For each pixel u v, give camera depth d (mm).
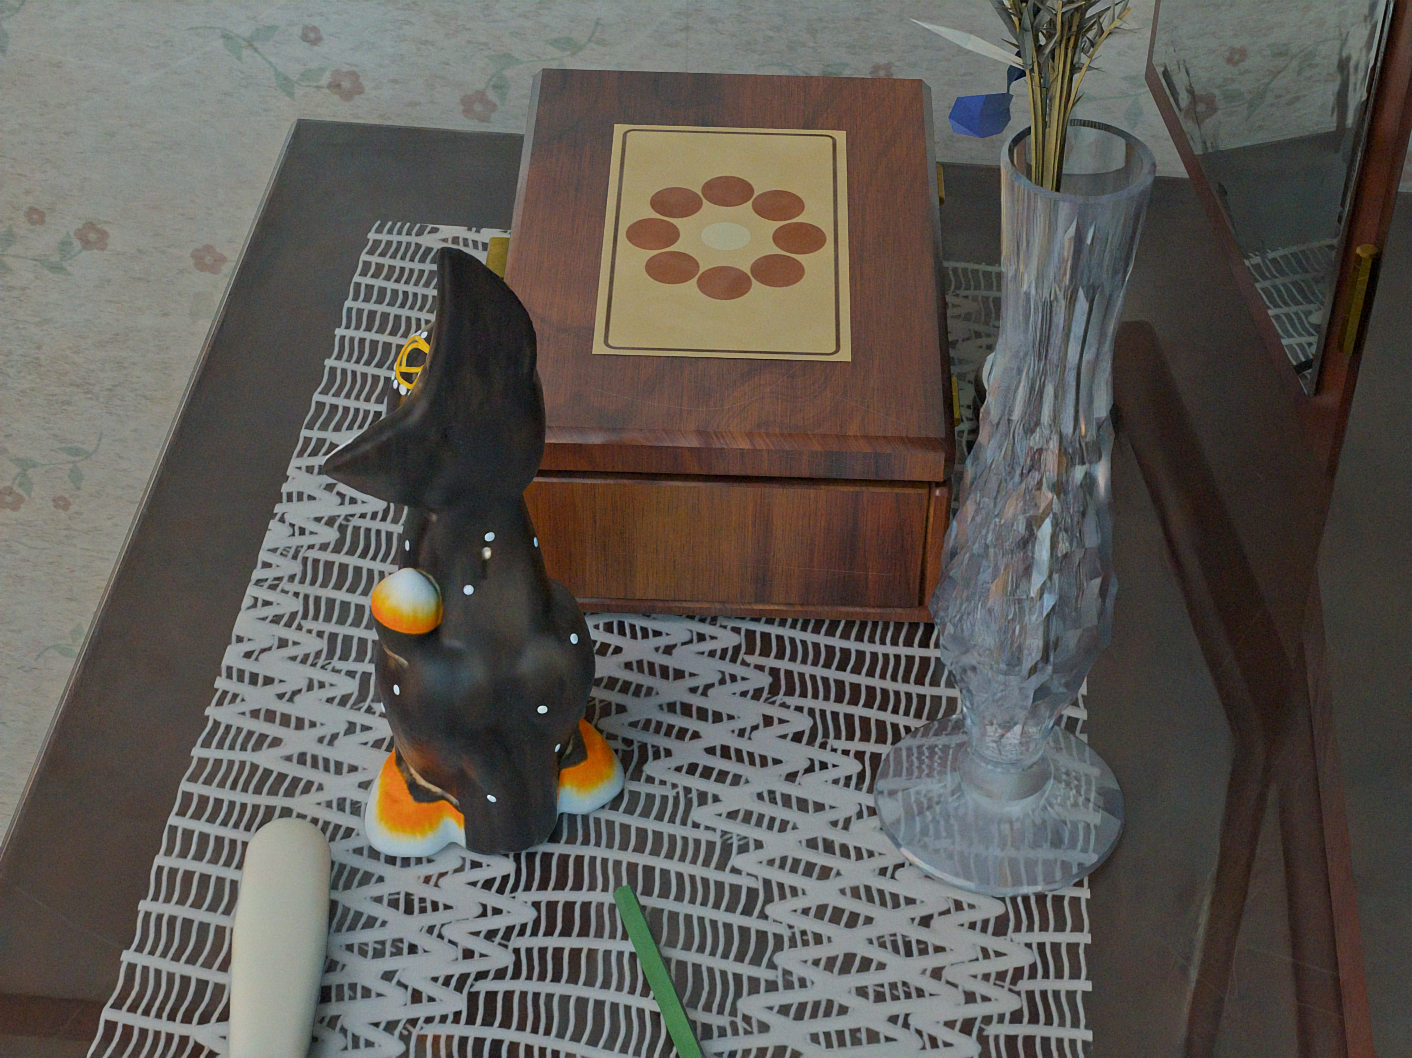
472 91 1279
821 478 927
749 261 993
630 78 1090
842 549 943
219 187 1328
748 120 1067
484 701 835
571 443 917
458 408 783
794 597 958
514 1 1246
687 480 928
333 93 1287
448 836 879
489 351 776
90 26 1277
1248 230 988
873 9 1231
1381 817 771
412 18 1257
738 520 936
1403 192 810
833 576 952
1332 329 916
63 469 1454
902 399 932
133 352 1399
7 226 1355
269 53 1277
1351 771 823
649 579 955
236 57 1280
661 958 839
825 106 1076
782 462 919
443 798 870
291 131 1217
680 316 966
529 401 798
